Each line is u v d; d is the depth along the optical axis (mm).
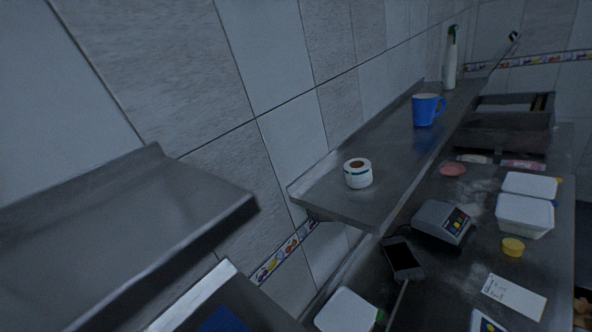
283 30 609
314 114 759
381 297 949
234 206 235
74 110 362
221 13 488
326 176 771
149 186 334
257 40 560
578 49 1582
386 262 1074
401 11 1043
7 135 322
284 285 818
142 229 240
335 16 741
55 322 167
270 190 685
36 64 328
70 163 370
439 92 1164
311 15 668
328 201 659
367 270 1064
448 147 1875
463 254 1015
